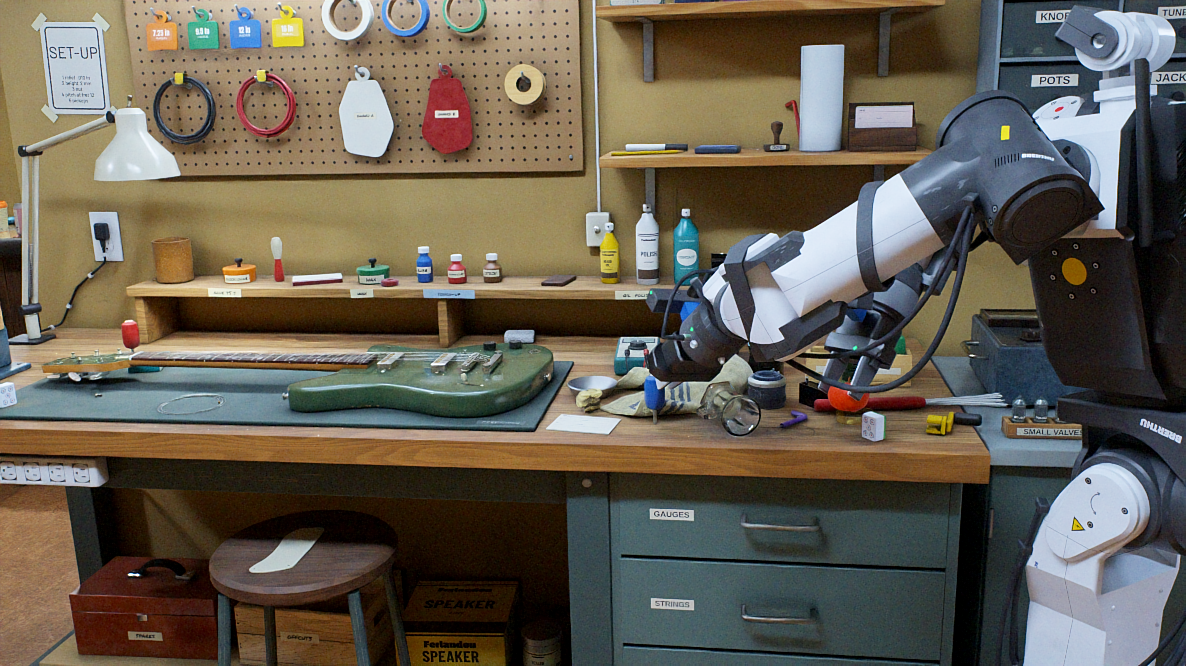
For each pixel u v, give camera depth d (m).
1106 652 1.211
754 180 2.137
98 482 1.751
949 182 1.019
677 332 1.520
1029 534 1.241
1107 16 1.101
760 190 2.140
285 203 2.299
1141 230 1.004
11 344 2.298
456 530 2.430
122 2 2.244
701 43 2.088
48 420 1.761
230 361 1.880
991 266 2.109
